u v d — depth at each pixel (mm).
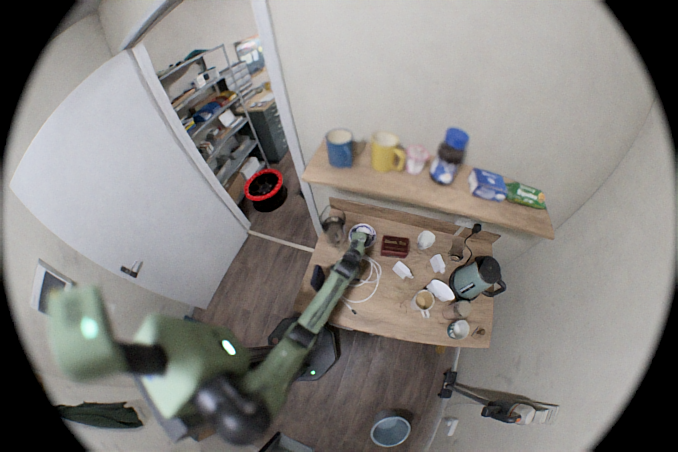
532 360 463
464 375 971
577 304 335
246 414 186
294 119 647
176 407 143
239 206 2255
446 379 1044
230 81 1637
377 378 1226
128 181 679
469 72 335
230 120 1905
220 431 153
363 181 551
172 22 683
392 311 757
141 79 521
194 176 1175
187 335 254
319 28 351
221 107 1493
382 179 551
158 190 912
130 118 557
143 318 946
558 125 290
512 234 764
